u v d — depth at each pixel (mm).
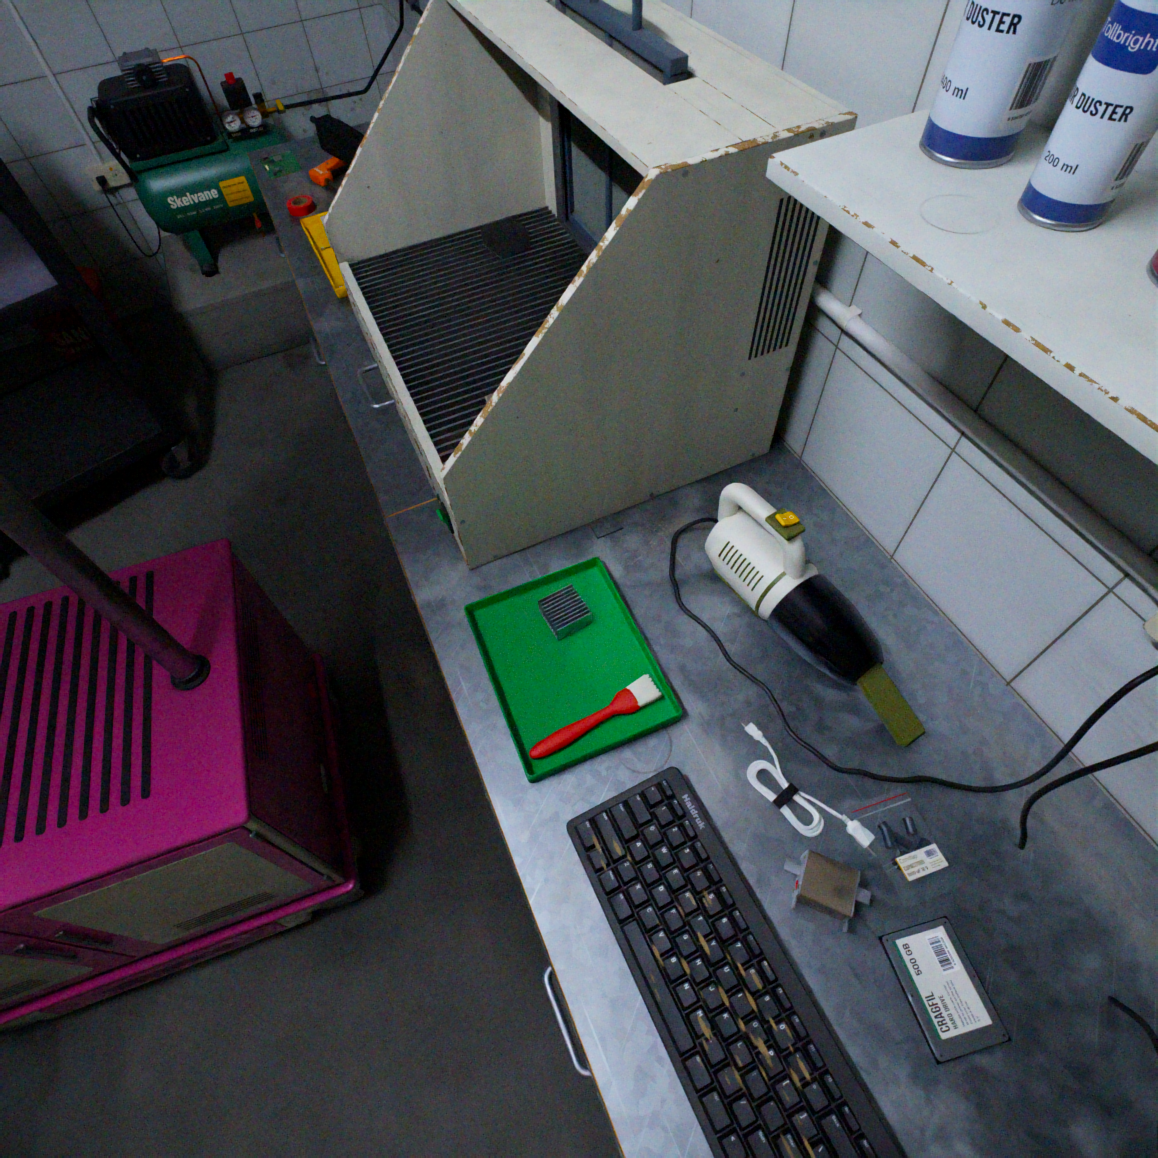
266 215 2627
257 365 2507
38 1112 1258
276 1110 1239
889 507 872
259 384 2442
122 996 1358
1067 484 632
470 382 987
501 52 1051
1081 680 697
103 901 973
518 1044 1274
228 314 2361
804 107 669
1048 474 639
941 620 845
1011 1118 572
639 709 798
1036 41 439
